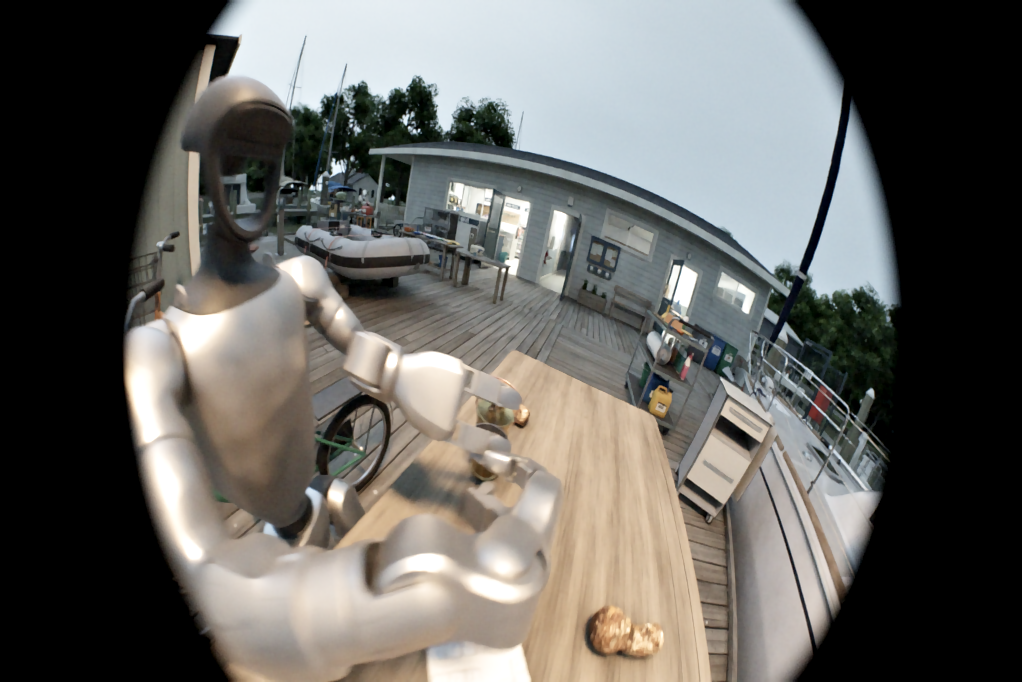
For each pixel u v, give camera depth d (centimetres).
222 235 12.2
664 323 225.9
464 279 515.3
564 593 27.6
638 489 48.0
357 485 104.0
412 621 7.6
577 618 24.6
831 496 73.0
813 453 129.0
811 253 183.9
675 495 47.6
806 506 72.6
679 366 227.7
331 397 80.4
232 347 13.7
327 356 184.6
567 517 39.3
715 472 133.3
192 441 7.5
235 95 7.5
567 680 17.6
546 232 730.4
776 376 326.3
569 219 1198.9
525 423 57.2
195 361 9.5
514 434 54.8
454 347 274.8
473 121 1945.7
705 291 588.6
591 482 47.7
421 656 17.1
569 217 1180.0
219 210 10.3
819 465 113.8
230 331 13.6
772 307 3123.5
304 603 6.3
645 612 25.1
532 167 643.3
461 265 696.7
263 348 18.0
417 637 7.5
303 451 27.1
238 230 13.0
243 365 15.0
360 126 2753.5
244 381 15.1
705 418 161.6
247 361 15.6
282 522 21.2
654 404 230.2
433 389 26.3
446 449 45.3
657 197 838.3
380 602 7.5
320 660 5.3
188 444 6.7
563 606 26.0
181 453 5.7
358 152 2700.0
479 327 344.6
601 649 19.3
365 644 6.5
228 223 11.6
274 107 11.8
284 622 5.1
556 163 817.5
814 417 287.2
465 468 43.0
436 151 732.8
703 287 588.3
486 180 757.9
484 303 445.8
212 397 11.2
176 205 52.3
